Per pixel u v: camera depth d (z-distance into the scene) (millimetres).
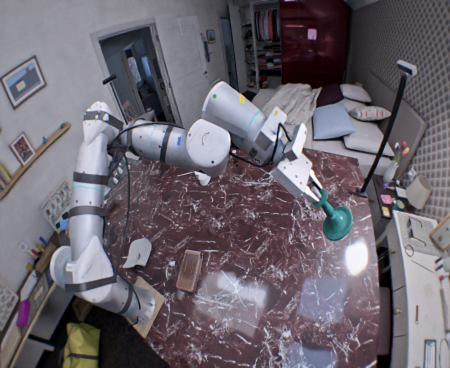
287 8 2764
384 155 1222
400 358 248
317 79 3494
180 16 2132
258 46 3749
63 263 238
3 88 386
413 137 811
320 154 1006
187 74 2511
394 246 611
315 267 554
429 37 448
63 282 223
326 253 580
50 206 948
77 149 1237
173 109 2625
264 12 3119
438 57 416
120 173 1427
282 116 338
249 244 686
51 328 764
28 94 623
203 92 2966
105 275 298
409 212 773
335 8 2242
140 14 1492
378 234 989
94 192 325
